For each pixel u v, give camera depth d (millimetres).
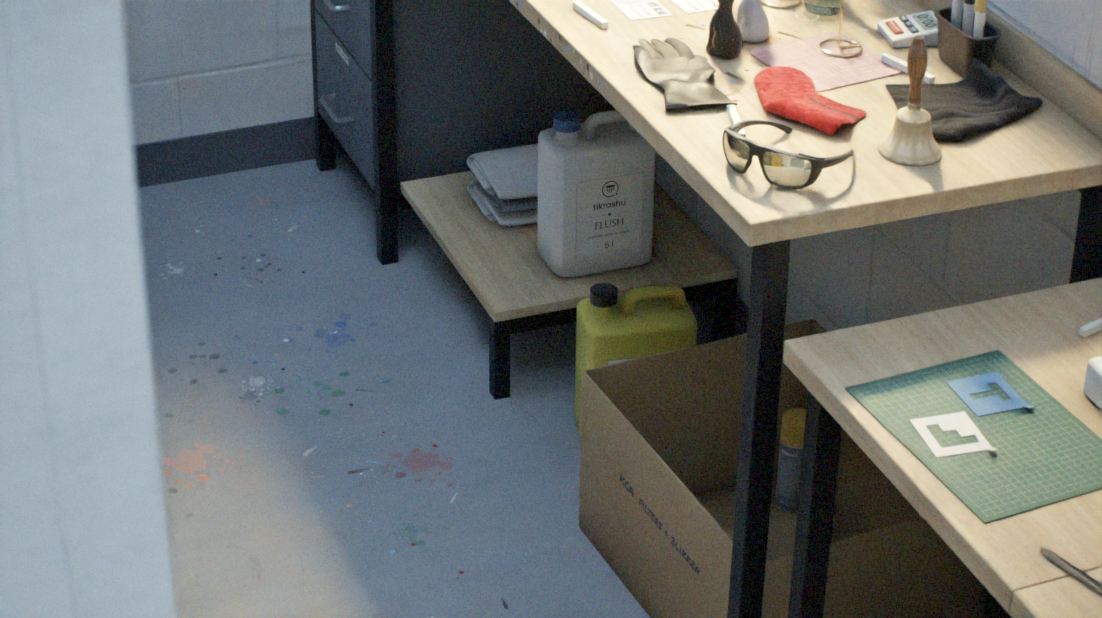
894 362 2623
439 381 4001
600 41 3071
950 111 2867
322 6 4472
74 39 789
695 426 3610
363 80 4264
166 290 4280
